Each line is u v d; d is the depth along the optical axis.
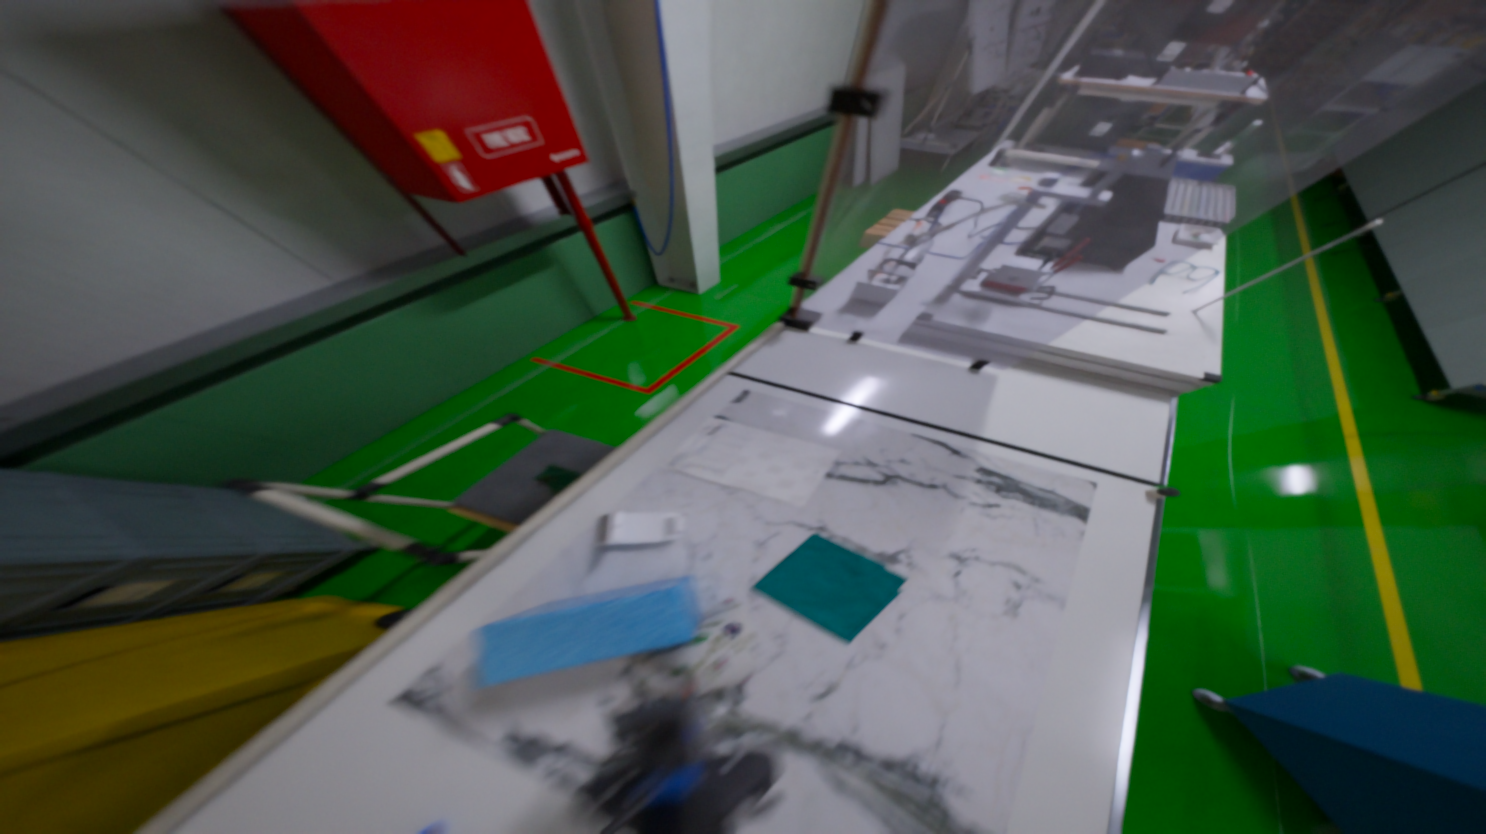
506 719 0.433
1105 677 0.476
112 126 0.810
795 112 2.595
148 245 0.945
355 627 1.076
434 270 1.382
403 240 1.350
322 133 1.041
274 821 0.381
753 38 1.924
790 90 2.405
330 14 0.726
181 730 0.664
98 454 1.058
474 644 0.477
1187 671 1.236
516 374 1.971
